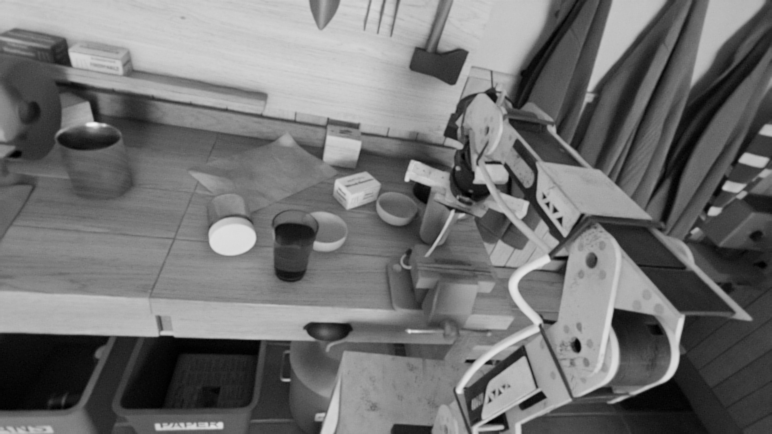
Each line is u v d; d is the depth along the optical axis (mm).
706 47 1117
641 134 1060
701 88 1202
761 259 1672
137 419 1031
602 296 267
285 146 1087
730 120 1072
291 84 995
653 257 271
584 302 282
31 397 1263
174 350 1419
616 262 258
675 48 998
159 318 759
